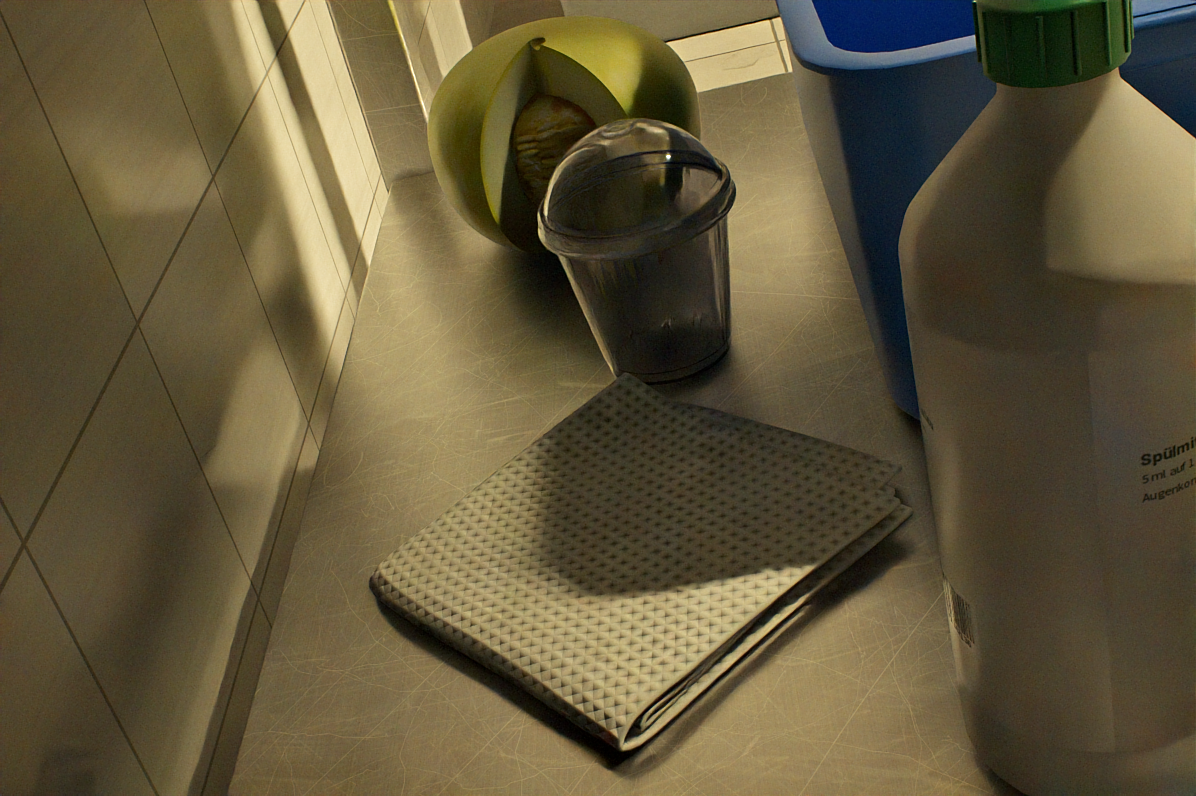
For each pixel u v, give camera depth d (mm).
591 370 718
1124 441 365
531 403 706
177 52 748
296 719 556
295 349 843
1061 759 428
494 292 810
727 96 967
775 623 537
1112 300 346
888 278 581
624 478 616
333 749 538
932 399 394
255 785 532
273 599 732
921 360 392
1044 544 388
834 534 554
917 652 512
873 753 479
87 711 529
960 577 421
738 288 753
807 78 707
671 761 496
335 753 536
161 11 737
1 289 527
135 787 553
